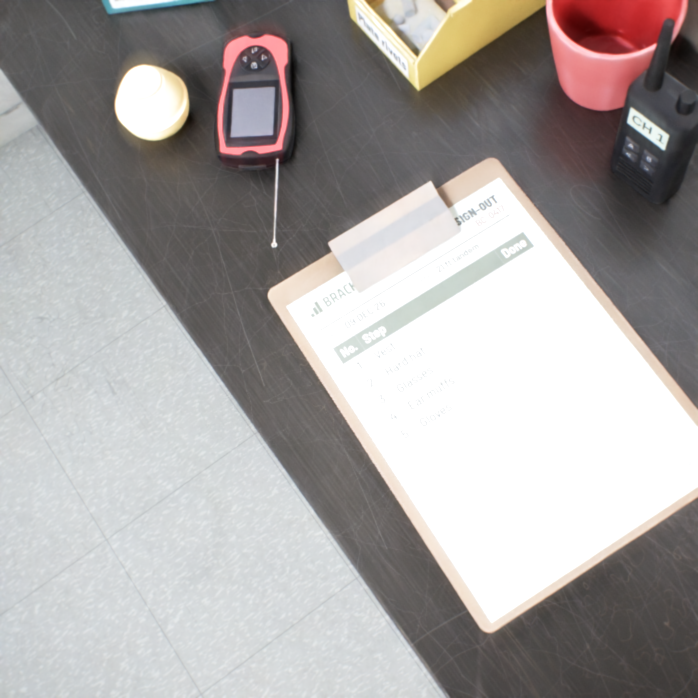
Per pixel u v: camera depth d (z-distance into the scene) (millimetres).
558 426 794
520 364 815
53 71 972
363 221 880
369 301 848
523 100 907
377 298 848
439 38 876
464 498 782
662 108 758
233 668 1635
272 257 877
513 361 817
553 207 866
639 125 786
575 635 742
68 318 1889
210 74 952
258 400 832
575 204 865
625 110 788
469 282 845
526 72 917
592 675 731
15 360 1870
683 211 852
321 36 954
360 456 806
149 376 1831
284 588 1672
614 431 788
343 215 884
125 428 1800
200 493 1744
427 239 855
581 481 777
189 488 1749
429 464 794
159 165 922
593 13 892
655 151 795
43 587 1714
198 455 1769
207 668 1640
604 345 814
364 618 1642
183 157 922
